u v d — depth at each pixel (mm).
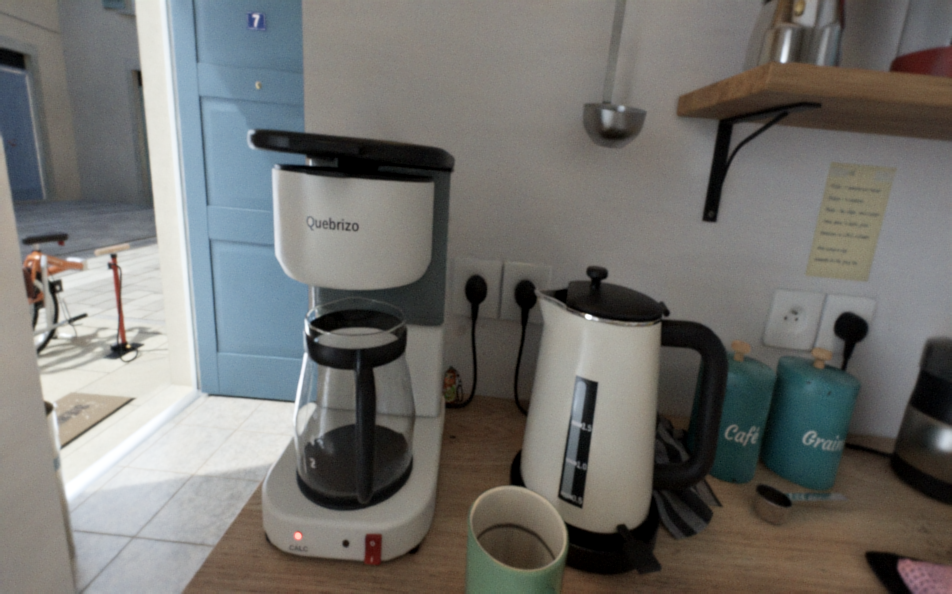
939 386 555
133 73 8871
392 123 641
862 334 645
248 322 2382
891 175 629
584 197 653
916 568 409
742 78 464
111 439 2052
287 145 317
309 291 700
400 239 355
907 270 658
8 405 1038
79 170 9301
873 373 694
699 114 591
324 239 333
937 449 556
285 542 391
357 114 640
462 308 685
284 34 2077
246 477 1895
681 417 713
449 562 411
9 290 1024
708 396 425
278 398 2477
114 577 1412
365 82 630
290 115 2156
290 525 386
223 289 2343
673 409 720
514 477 500
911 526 515
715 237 658
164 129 2257
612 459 405
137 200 9391
